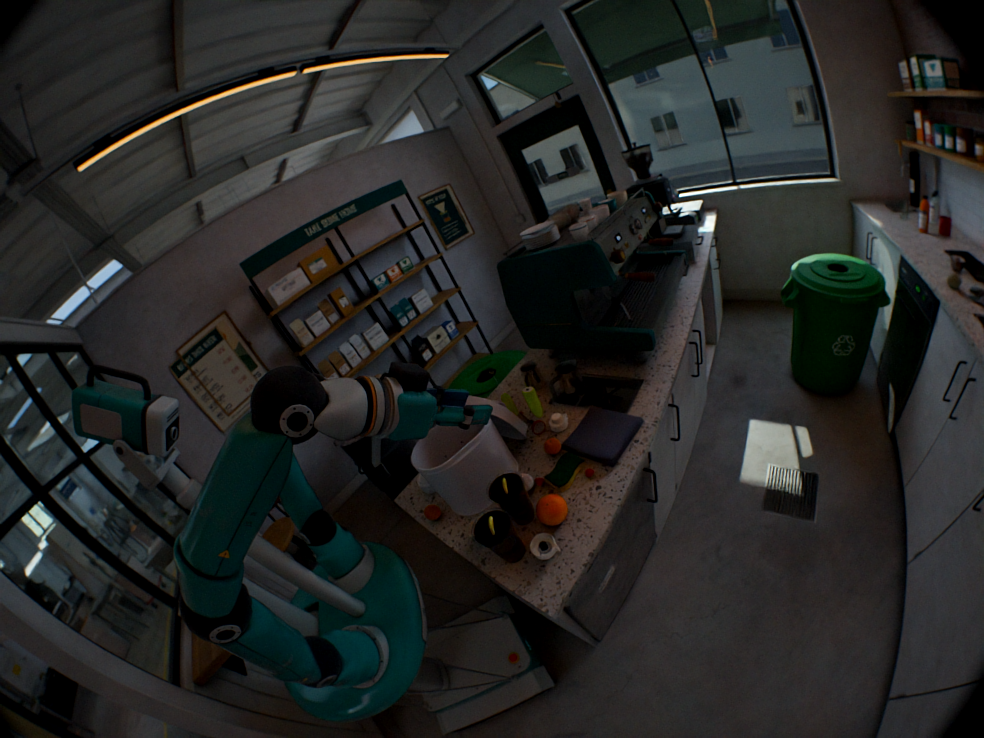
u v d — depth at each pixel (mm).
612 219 1024
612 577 814
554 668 1019
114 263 2569
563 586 585
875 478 758
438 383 3299
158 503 4732
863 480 802
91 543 541
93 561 2186
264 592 597
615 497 701
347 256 2499
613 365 1102
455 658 1051
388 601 667
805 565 775
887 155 681
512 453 994
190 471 1765
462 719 849
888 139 610
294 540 1464
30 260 915
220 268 1812
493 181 3209
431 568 1745
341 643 490
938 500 328
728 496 1239
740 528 1088
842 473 906
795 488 1051
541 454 934
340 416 257
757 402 1518
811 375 1273
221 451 217
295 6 1056
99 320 1216
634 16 1589
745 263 2066
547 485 831
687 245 1393
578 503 740
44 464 3485
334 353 2326
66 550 1847
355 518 2423
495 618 1068
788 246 1695
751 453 1323
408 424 314
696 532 1205
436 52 1706
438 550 1840
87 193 1133
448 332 2998
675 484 1263
